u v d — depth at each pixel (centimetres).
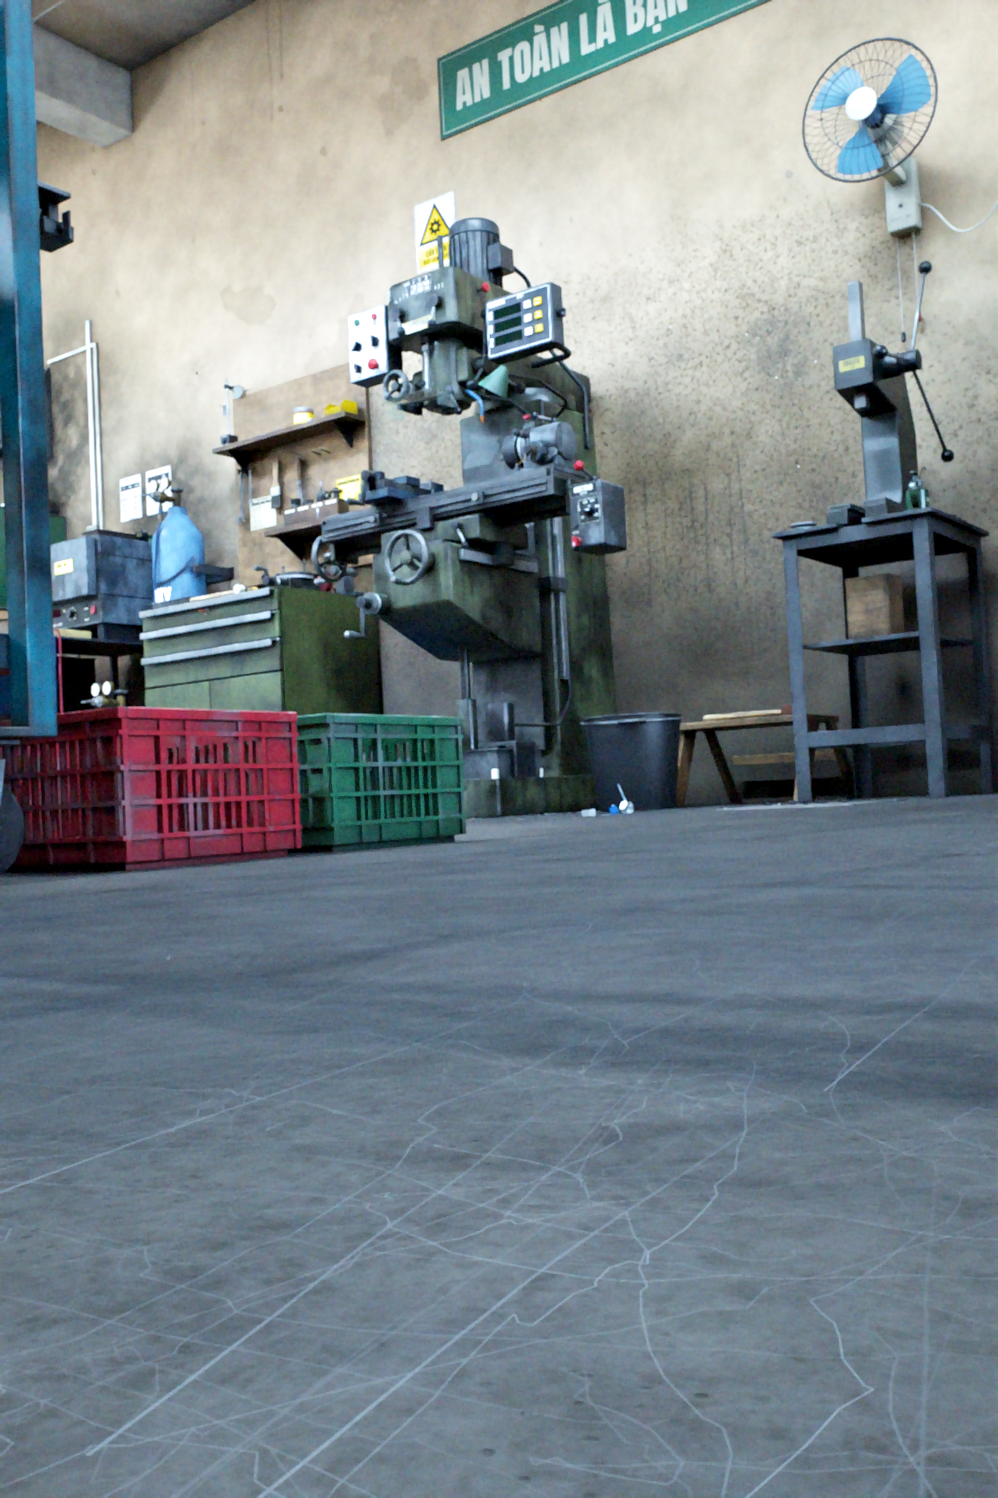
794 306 422.4
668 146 449.8
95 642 561.7
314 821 159.9
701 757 441.1
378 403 526.9
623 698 459.1
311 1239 17.0
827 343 415.8
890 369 362.3
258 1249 16.7
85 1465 11.4
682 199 446.5
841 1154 19.7
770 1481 10.6
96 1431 12.0
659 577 451.0
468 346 412.9
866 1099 23.0
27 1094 26.9
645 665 454.0
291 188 556.4
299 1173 20.1
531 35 483.1
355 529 420.0
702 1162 19.7
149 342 610.3
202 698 505.0
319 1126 23.0
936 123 395.9
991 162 386.4
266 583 489.6
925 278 397.6
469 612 390.7
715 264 439.1
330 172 543.1
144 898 88.4
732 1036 29.4
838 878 75.6
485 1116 23.2
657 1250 16.0
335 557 434.3
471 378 406.7
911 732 344.2
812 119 419.2
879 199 406.2
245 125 573.2
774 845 120.1
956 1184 18.0
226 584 578.7
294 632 487.2
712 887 73.5
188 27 586.5
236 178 576.4
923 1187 17.9
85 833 137.2
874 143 386.6
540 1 481.5
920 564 343.1
